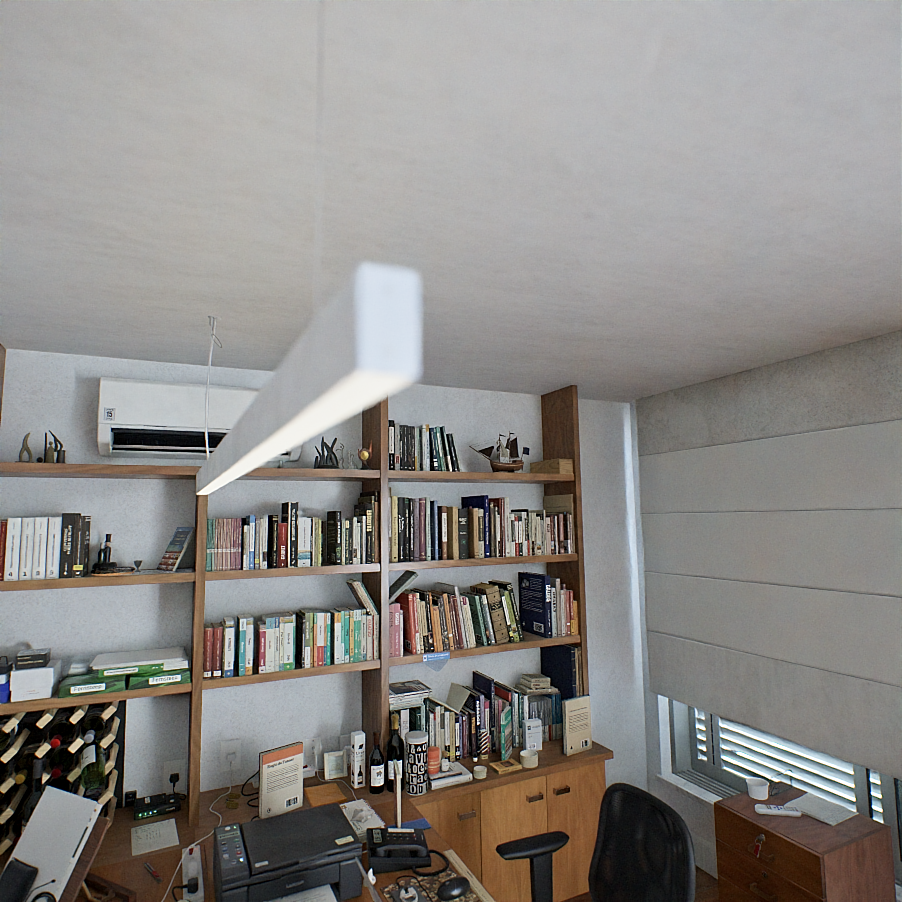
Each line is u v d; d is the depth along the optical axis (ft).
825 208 4.506
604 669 11.316
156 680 7.252
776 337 7.842
